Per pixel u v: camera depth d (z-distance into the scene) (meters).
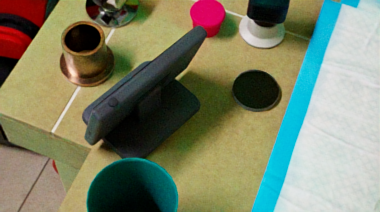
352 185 0.602
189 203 0.593
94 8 0.701
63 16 0.701
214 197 0.597
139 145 0.608
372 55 0.678
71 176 0.752
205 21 0.670
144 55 0.678
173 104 0.632
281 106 0.652
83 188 0.596
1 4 1.337
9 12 1.357
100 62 0.641
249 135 0.633
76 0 0.713
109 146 0.614
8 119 0.645
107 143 0.614
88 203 0.491
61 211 0.584
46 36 0.686
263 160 0.619
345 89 0.656
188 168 0.611
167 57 0.556
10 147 1.582
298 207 0.588
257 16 0.648
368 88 0.656
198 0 0.686
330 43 0.686
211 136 0.630
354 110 0.646
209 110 0.646
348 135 0.630
